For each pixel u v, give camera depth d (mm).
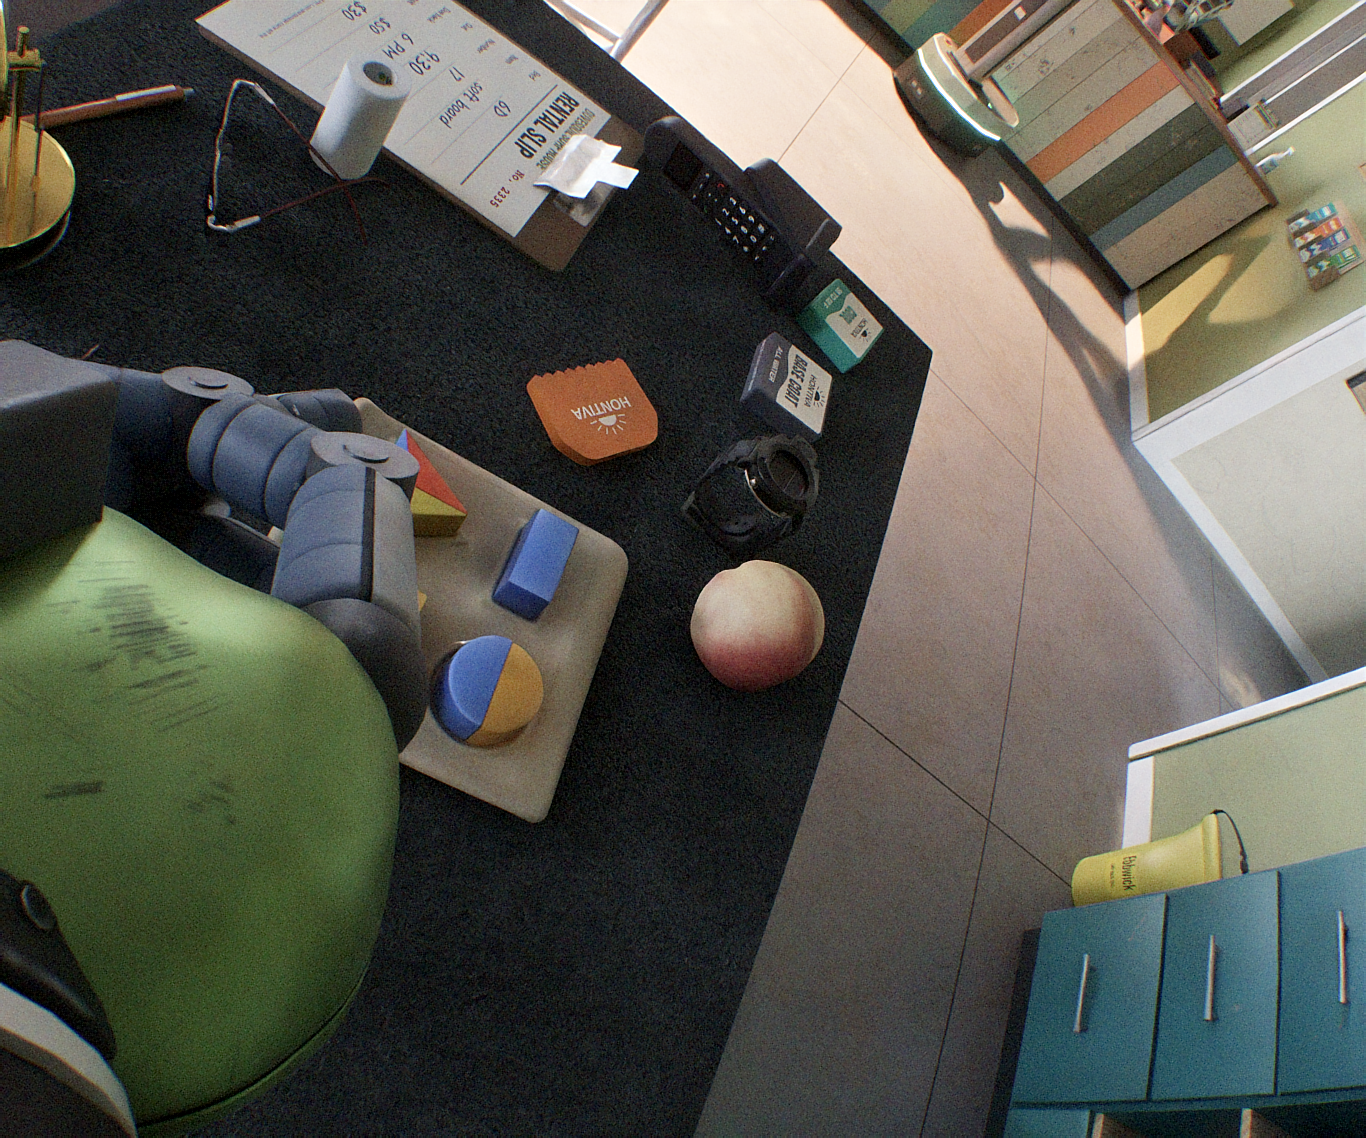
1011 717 2144
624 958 453
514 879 435
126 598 68
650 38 2400
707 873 504
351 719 78
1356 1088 1050
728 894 507
